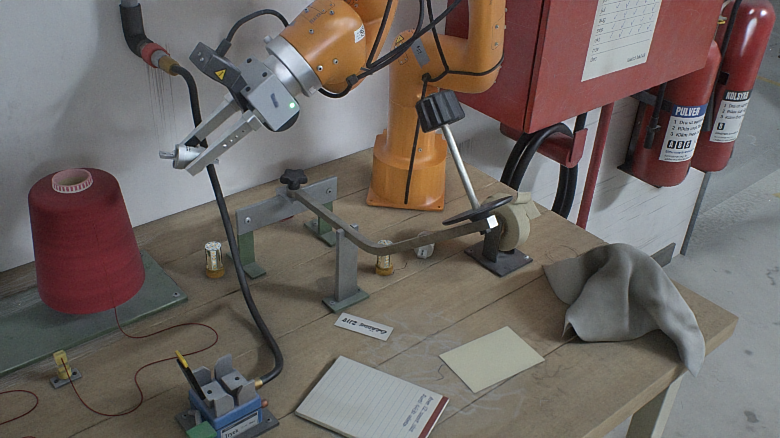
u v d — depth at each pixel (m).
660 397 1.126
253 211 1.050
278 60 0.854
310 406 0.870
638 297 0.996
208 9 1.096
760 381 2.204
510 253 1.153
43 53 0.973
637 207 2.339
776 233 2.893
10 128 0.989
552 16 1.242
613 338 0.994
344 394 0.889
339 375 0.914
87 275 0.920
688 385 2.176
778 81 4.248
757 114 3.842
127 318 0.981
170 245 1.136
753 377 2.217
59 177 0.922
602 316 0.981
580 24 1.303
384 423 0.854
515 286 1.092
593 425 0.876
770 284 2.611
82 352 0.936
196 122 0.934
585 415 0.889
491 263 1.129
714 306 1.075
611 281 0.986
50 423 0.840
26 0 0.931
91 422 0.844
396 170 1.219
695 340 0.999
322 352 0.957
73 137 1.051
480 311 1.041
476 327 1.012
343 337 0.983
